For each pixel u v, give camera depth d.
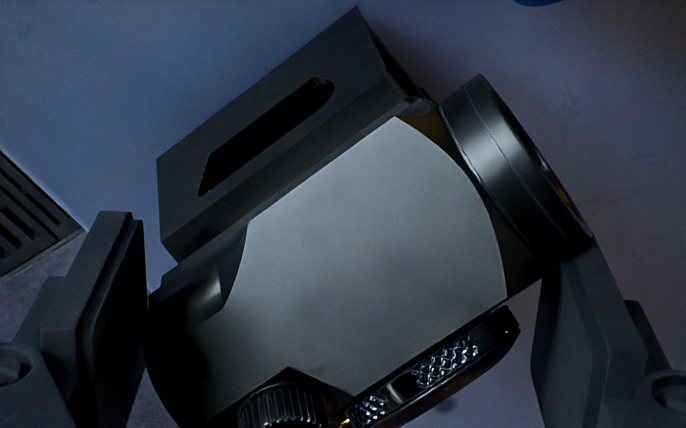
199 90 0.210
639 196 0.251
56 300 0.148
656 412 0.134
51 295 0.164
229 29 0.203
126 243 0.167
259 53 0.208
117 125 0.212
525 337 0.274
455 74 0.219
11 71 0.200
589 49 0.222
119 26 0.199
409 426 0.288
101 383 0.151
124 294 0.164
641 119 0.236
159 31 0.201
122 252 0.164
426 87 0.220
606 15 0.218
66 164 0.215
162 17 0.199
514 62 0.220
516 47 0.218
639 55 0.225
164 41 0.202
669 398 0.140
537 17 0.215
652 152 0.243
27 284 1.158
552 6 0.214
